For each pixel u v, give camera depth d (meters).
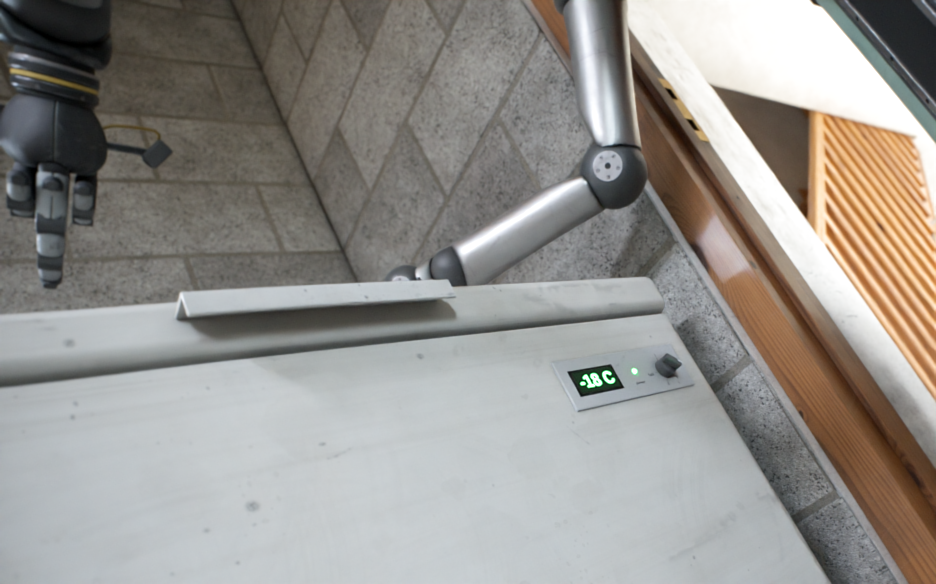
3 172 1.474
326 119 1.833
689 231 1.137
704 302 1.103
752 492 0.929
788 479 1.046
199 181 1.740
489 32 1.353
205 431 0.588
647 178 1.180
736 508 0.895
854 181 3.514
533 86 1.292
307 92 1.886
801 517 1.042
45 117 0.622
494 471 0.724
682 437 0.912
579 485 0.775
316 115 1.868
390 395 0.706
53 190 0.629
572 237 1.281
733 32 2.898
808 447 1.019
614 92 1.036
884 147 4.162
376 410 0.688
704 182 1.134
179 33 1.966
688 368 0.999
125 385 0.571
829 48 3.316
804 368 1.033
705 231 1.116
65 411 0.534
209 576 0.531
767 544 0.891
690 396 0.967
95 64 0.653
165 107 1.800
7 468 0.494
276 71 1.998
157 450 0.558
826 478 1.005
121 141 1.673
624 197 1.055
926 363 2.845
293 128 1.969
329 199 1.881
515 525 0.703
